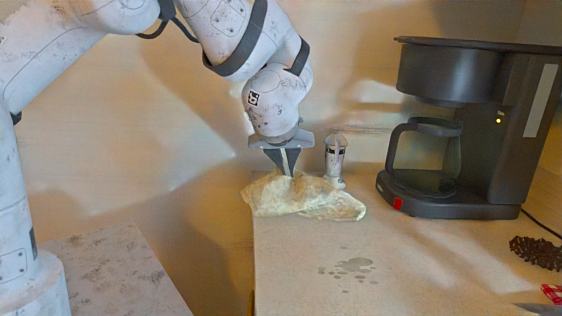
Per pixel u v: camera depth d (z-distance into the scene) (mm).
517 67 615
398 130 693
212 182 923
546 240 667
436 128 690
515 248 607
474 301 496
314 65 844
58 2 416
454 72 619
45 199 901
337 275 529
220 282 1031
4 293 364
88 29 435
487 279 544
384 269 551
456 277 544
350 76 860
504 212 712
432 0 817
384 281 524
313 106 877
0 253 351
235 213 959
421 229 675
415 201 701
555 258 588
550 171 733
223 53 448
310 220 679
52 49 435
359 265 555
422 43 632
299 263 551
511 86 626
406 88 682
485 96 643
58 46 437
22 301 367
